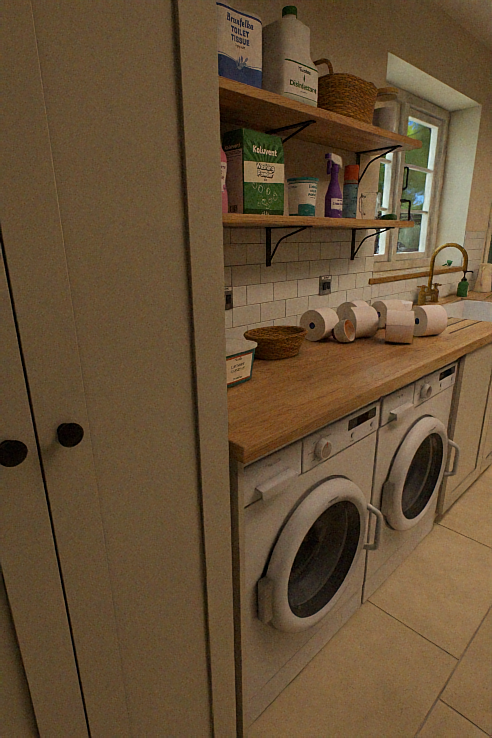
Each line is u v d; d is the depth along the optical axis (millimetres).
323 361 1401
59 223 527
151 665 816
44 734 669
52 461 585
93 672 712
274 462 979
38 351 541
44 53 485
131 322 633
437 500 1897
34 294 524
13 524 565
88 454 621
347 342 1635
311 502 1084
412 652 1382
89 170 546
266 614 1044
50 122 504
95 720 737
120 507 689
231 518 915
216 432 796
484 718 1191
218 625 924
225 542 882
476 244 3087
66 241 545
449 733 1155
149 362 670
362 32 1747
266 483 963
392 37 1894
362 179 1961
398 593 1612
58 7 485
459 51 2340
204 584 875
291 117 1320
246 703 1073
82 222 554
